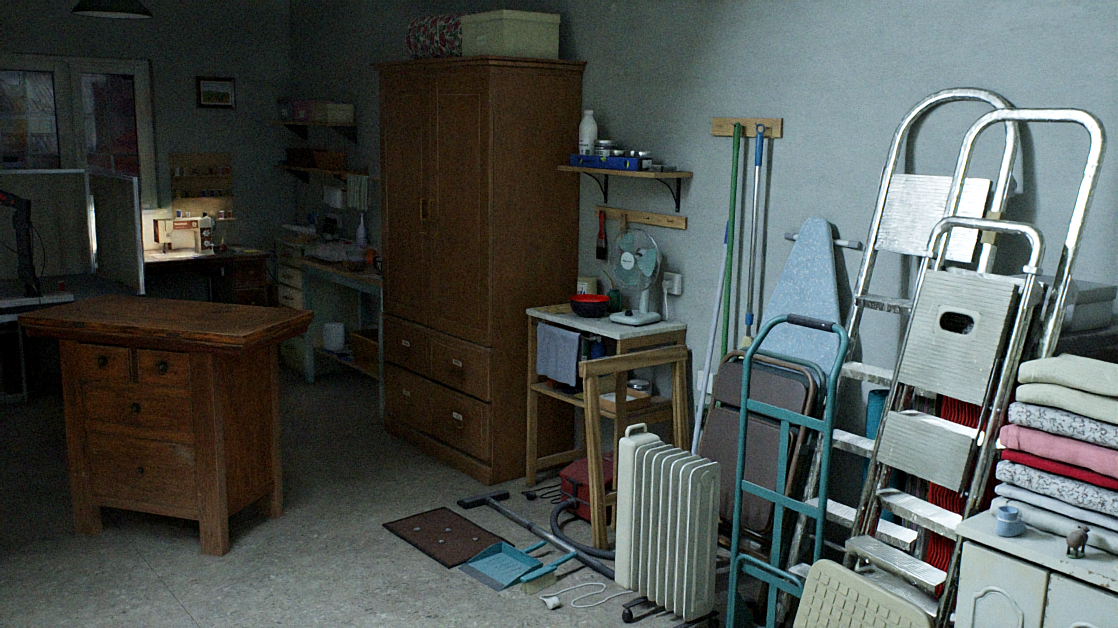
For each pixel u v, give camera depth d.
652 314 4.128
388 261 5.081
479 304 4.447
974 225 2.459
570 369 4.060
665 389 4.280
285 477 4.602
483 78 4.219
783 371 3.458
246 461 3.902
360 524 4.090
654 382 4.330
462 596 3.493
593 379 3.789
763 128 3.622
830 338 3.425
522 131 4.330
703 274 4.027
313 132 6.795
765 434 3.381
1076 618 2.022
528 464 4.512
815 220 3.487
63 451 4.891
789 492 3.308
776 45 3.613
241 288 6.468
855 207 3.421
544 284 4.550
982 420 2.352
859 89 3.358
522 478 4.650
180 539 3.912
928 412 3.096
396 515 4.190
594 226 4.538
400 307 5.020
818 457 3.239
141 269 4.955
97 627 3.233
